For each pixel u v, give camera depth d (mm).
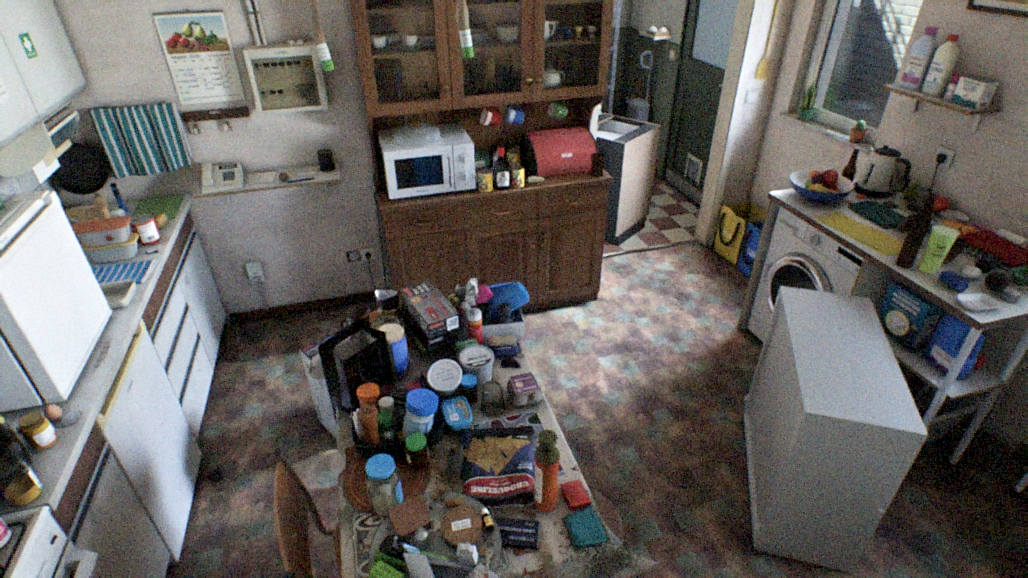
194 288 2916
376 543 1379
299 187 3202
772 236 3060
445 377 1822
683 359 3192
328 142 3118
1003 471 2533
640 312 3570
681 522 2342
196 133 2885
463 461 1640
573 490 1551
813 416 1831
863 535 2037
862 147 3119
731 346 3281
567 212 3240
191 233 2992
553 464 1412
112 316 2116
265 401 2956
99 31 2584
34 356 1627
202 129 2911
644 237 4390
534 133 3288
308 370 2622
